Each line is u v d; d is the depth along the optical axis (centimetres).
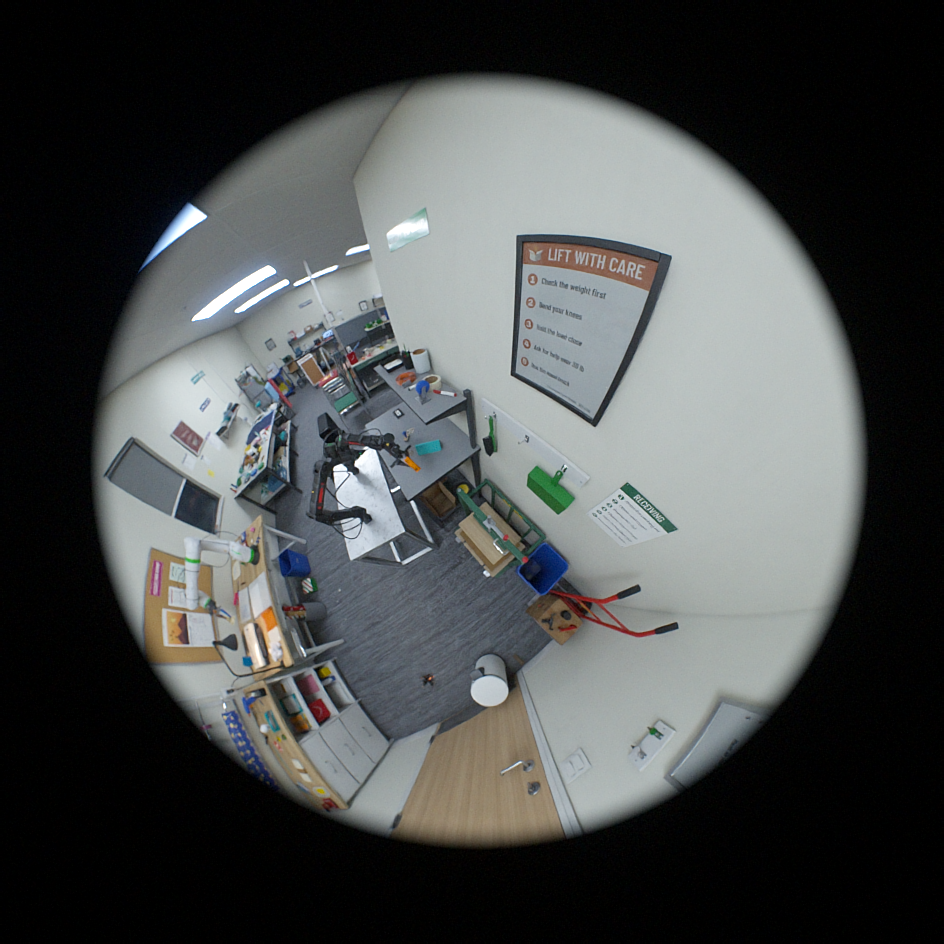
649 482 41.6
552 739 29.1
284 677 45.5
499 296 44.7
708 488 26.4
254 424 210.1
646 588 61.3
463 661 112.5
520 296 38.1
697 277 10.5
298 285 251.7
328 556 165.3
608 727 21.8
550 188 14.0
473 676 81.5
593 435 51.1
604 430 46.8
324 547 170.9
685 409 25.3
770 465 11.7
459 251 40.4
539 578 137.6
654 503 42.8
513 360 55.3
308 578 141.0
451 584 153.9
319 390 378.2
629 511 52.5
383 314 269.8
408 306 85.8
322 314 359.2
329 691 72.0
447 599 146.0
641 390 32.0
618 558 70.6
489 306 50.0
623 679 40.0
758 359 8.8
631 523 54.0
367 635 121.7
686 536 35.8
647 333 24.0
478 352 69.8
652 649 42.7
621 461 47.0
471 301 53.6
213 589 50.0
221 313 84.6
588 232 17.9
